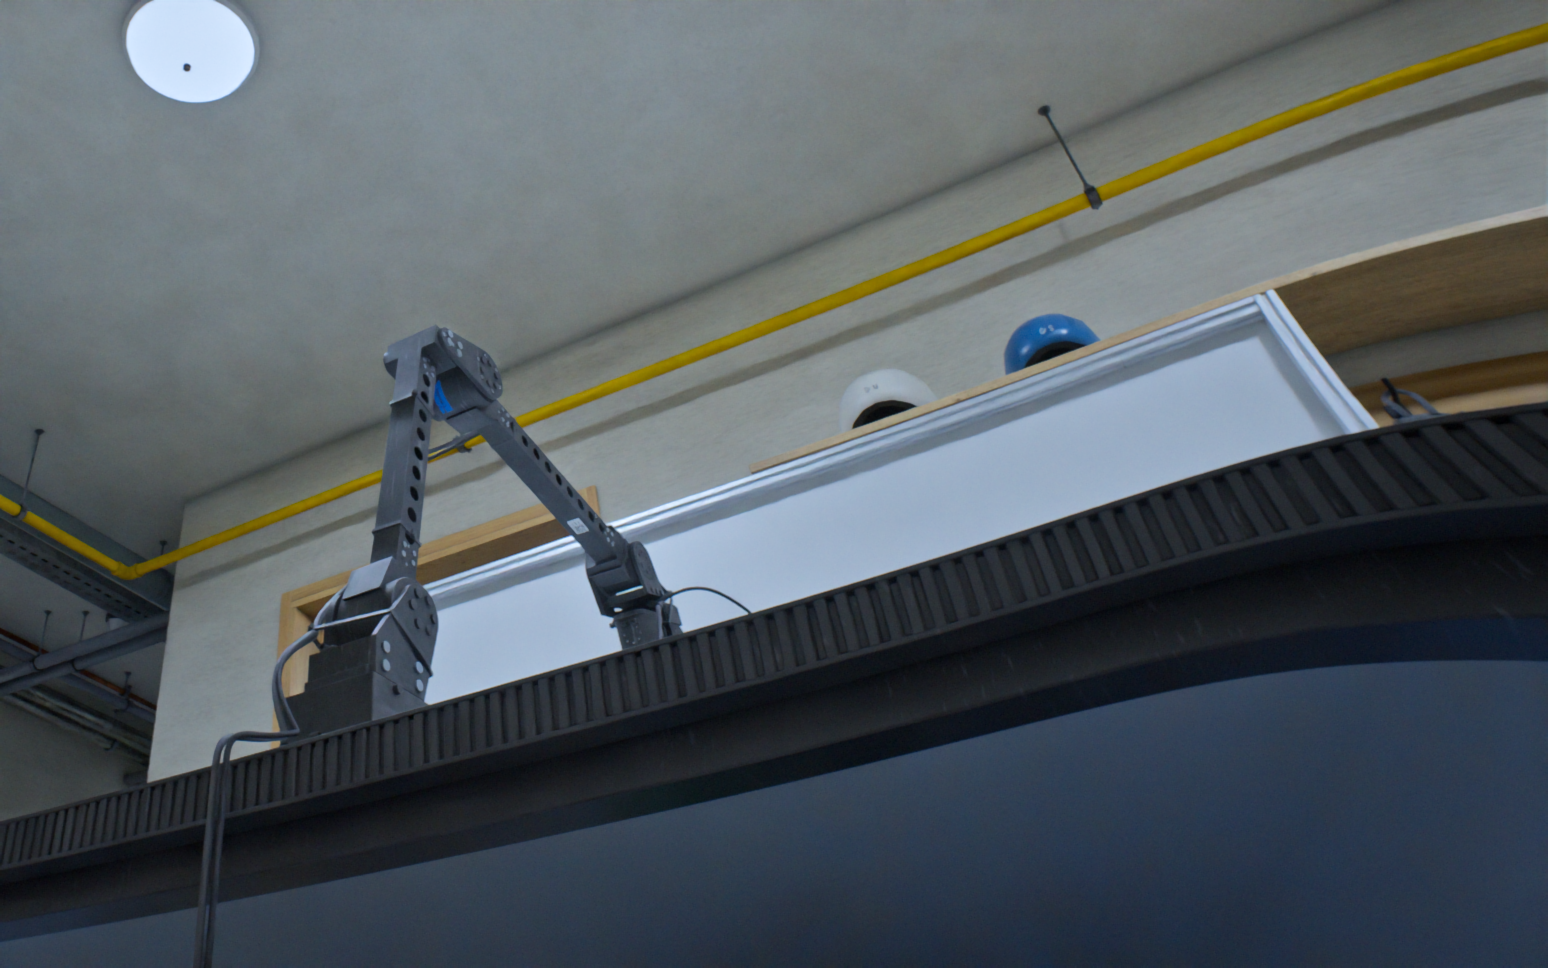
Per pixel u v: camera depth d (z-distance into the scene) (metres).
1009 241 2.713
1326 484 0.575
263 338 3.361
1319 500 0.570
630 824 0.932
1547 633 0.558
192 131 2.805
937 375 2.635
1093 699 0.643
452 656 2.488
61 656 4.359
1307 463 0.584
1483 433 0.556
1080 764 0.841
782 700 0.718
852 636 0.674
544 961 1.264
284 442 3.734
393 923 1.155
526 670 2.360
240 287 3.204
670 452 2.947
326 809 0.858
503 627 2.451
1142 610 0.623
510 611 2.463
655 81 2.674
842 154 2.822
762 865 1.011
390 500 1.183
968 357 2.614
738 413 2.893
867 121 2.748
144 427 3.687
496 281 3.169
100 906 0.963
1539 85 2.273
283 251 3.099
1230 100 2.567
